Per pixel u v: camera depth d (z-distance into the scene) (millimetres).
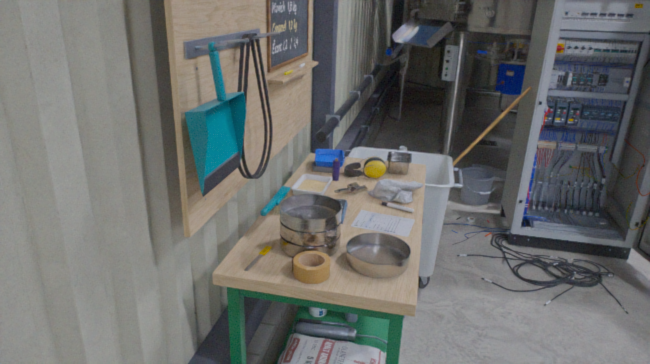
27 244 928
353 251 1561
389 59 5413
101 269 1160
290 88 2037
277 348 2295
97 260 1079
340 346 2024
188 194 1229
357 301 1337
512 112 6677
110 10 1032
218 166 1255
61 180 944
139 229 1232
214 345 1678
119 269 1203
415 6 4275
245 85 1390
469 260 3283
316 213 1585
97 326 1105
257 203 2202
